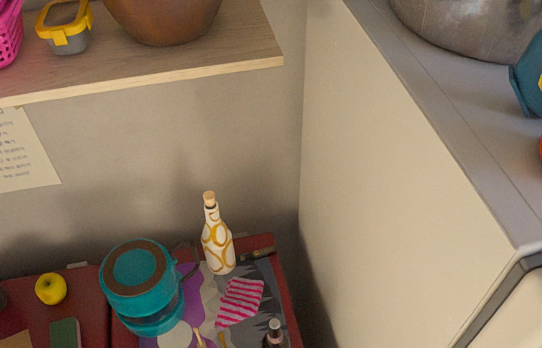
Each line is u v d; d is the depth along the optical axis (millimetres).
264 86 1035
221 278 1165
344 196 829
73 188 1123
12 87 619
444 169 455
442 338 519
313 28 841
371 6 648
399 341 665
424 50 567
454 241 458
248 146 1160
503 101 495
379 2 658
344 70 709
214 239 1065
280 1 891
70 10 674
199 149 1129
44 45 696
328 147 882
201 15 644
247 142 1149
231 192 1274
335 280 1011
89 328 1068
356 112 688
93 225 1241
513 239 368
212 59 660
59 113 956
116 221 1251
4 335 1049
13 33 645
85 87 624
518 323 371
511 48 523
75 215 1195
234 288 1134
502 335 397
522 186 408
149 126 1040
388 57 555
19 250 1245
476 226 413
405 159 544
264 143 1166
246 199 1312
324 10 756
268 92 1050
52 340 1012
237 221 1378
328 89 814
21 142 984
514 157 434
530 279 352
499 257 384
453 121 471
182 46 686
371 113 628
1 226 1159
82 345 1038
